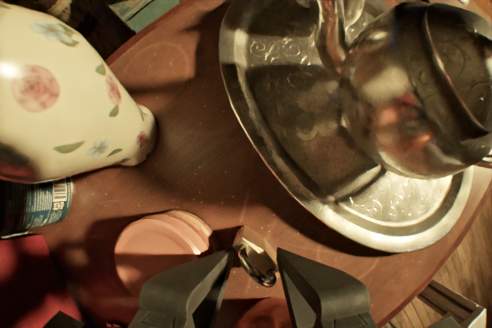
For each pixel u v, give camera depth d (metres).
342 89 0.117
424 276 0.144
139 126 0.140
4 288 0.085
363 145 0.115
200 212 0.166
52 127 0.057
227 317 0.155
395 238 0.141
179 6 0.210
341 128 0.163
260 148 0.152
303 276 0.074
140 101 0.179
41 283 0.131
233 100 0.156
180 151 0.171
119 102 0.104
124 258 0.117
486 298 0.672
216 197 0.166
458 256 0.762
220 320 0.155
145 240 0.117
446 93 0.057
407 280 0.145
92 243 0.169
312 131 0.164
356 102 0.101
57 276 0.159
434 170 0.079
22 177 0.056
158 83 0.179
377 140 0.097
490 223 0.748
